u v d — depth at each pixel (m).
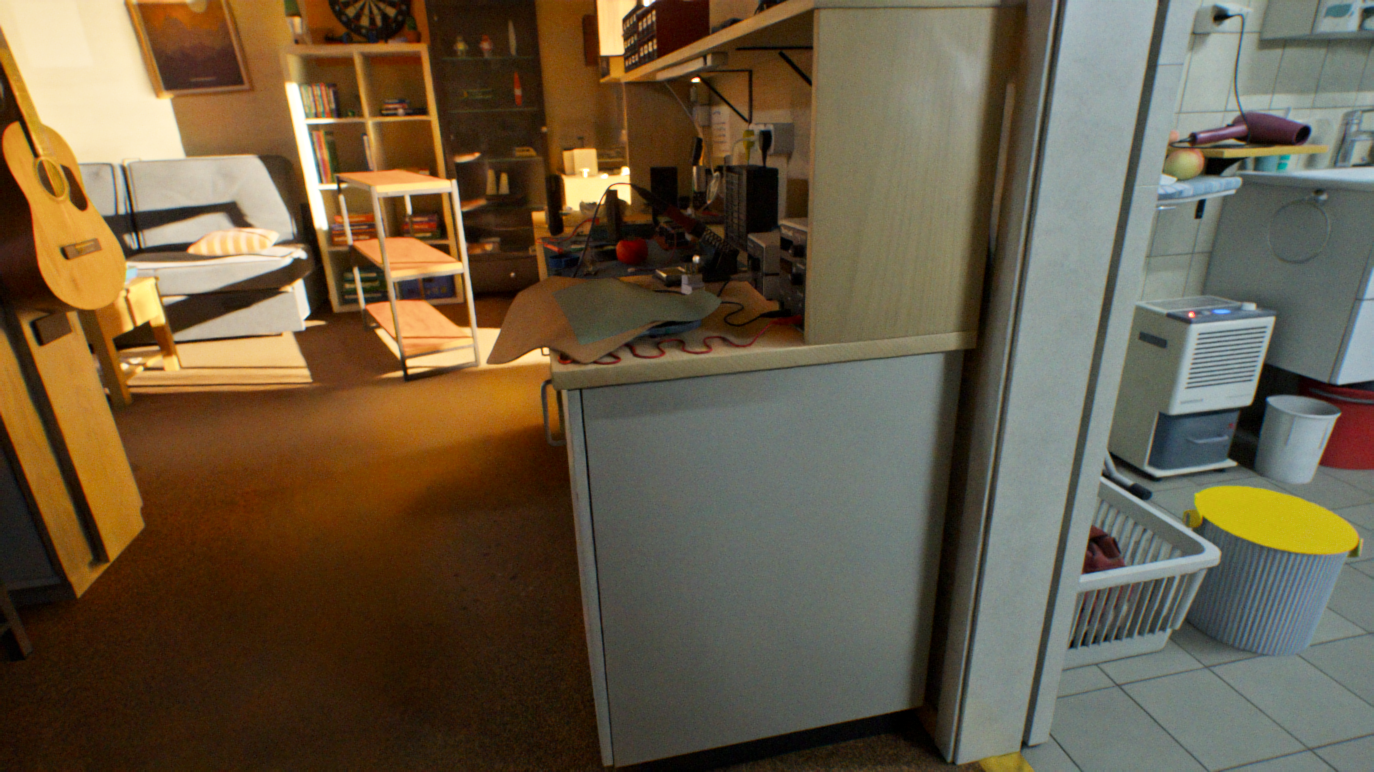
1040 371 0.973
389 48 3.930
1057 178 0.879
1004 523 1.055
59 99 4.024
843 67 0.835
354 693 1.420
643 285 1.325
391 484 2.243
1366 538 1.809
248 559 1.876
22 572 1.683
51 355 1.686
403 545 1.915
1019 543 1.075
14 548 1.660
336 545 1.925
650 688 1.114
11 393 1.580
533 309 1.176
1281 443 2.057
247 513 2.101
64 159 1.648
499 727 1.329
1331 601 1.588
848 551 1.102
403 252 3.405
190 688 1.447
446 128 4.133
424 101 4.407
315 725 1.347
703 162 2.509
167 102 4.134
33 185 1.530
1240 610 1.436
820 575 1.107
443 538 1.941
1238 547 1.407
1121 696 1.353
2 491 1.611
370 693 1.419
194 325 3.722
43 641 1.596
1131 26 0.831
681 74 1.585
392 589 1.735
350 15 4.131
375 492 2.197
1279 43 2.010
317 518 2.062
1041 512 1.062
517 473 2.287
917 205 0.914
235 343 3.785
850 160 0.876
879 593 1.145
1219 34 1.962
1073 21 0.815
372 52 3.973
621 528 1.003
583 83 4.559
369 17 4.154
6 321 1.588
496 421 2.689
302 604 1.691
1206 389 2.007
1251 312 1.960
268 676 1.472
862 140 0.870
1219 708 1.319
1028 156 0.874
